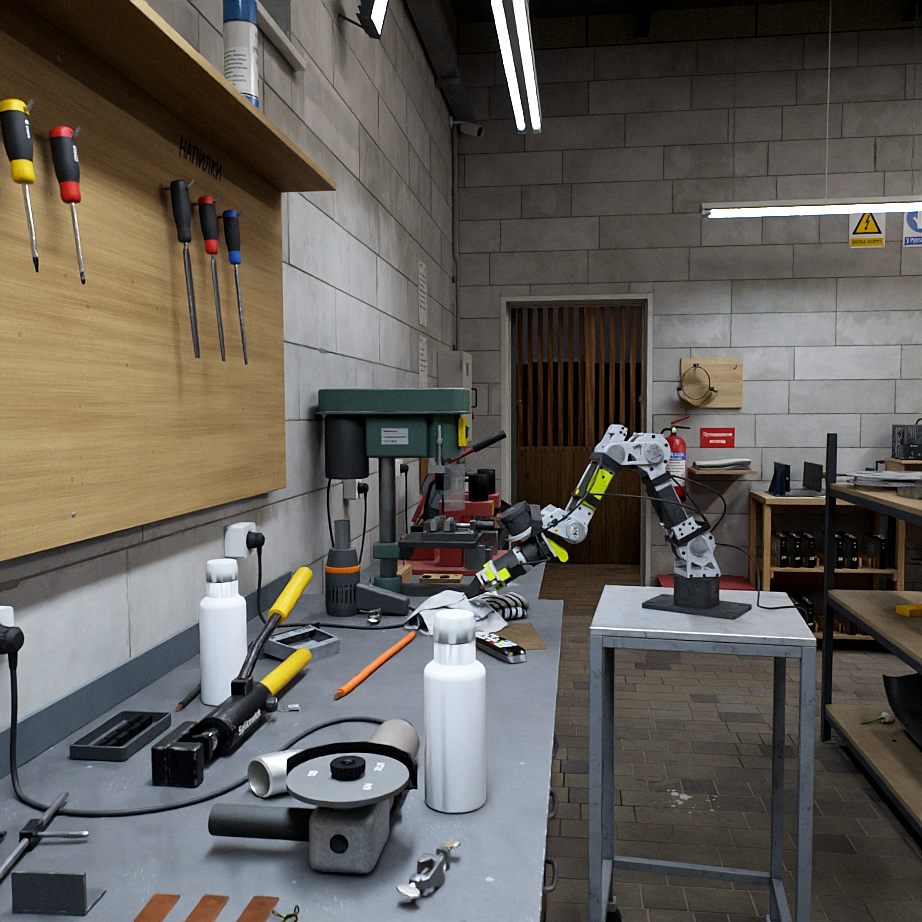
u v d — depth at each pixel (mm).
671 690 4206
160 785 1082
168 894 833
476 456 5474
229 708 1204
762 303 5196
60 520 1188
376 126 3197
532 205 5335
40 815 1004
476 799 1010
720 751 3451
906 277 5083
